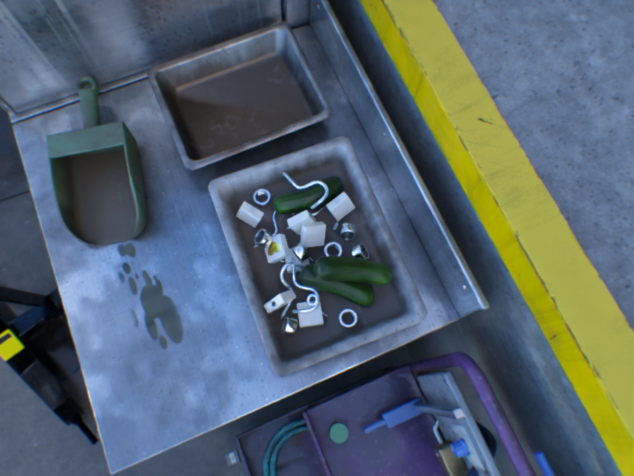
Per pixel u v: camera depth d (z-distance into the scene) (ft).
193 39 3.605
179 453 5.590
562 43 2.961
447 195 3.246
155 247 3.303
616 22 3.011
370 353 3.120
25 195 6.472
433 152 3.199
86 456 5.568
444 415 2.913
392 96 3.485
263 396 3.036
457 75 2.863
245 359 3.099
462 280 2.910
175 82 3.589
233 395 3.035
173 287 3.226
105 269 3.254
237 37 3.560
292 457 5.112
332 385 5.828
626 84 2.884
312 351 2.970
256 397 3.033
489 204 2.729
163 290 3.219
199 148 3.507
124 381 3.050
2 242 6.282
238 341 3.130
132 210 3.357
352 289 3.038
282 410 5.739
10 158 6.623
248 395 3.036
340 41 3.337
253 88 3.657
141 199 3.241
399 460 3.743
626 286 2.531
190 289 3.223
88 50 3.313
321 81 3.698
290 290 3.055
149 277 3.243
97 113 3.367
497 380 3.650
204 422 2.987
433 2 3.012
